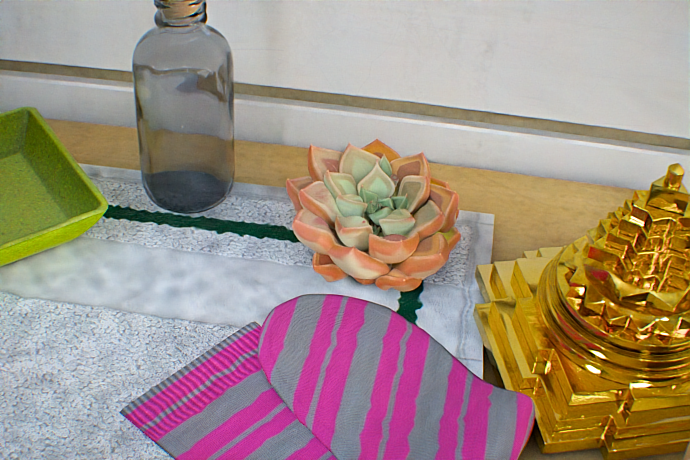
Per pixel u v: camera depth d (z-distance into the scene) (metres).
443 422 0.377
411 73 0.493
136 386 0.395
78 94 0.526
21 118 0.488
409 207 0.445
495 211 0.486
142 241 0.455
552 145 0.505
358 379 0.398
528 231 0.476
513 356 0.399
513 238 0.473
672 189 0.368
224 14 0.488
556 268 0.410
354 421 0.381
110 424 0.381
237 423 0.381
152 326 0.418
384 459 0.366
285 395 0.390
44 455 0.369
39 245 0.433
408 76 0.494
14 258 0.433
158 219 0.466
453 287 0.441
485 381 0.410
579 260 0.397
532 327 0.401
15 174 0.477
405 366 0.405
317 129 0.519
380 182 0.450
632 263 0.377
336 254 0.425
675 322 0.378
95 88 0.523
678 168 0.365
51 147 0.472
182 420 0.381
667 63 0.469
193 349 0.410
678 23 0.456
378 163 0.457
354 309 0.427
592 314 0.387
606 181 0.512
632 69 0.474
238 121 0.523
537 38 0.472
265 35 0.492
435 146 0.515
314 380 0.395
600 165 0.507
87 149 0.509
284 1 0.480
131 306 0.426
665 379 0.381
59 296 0.428
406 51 0.486
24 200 0.463
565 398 0.385
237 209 0.473
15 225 0.451
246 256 0.451
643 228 0.374
